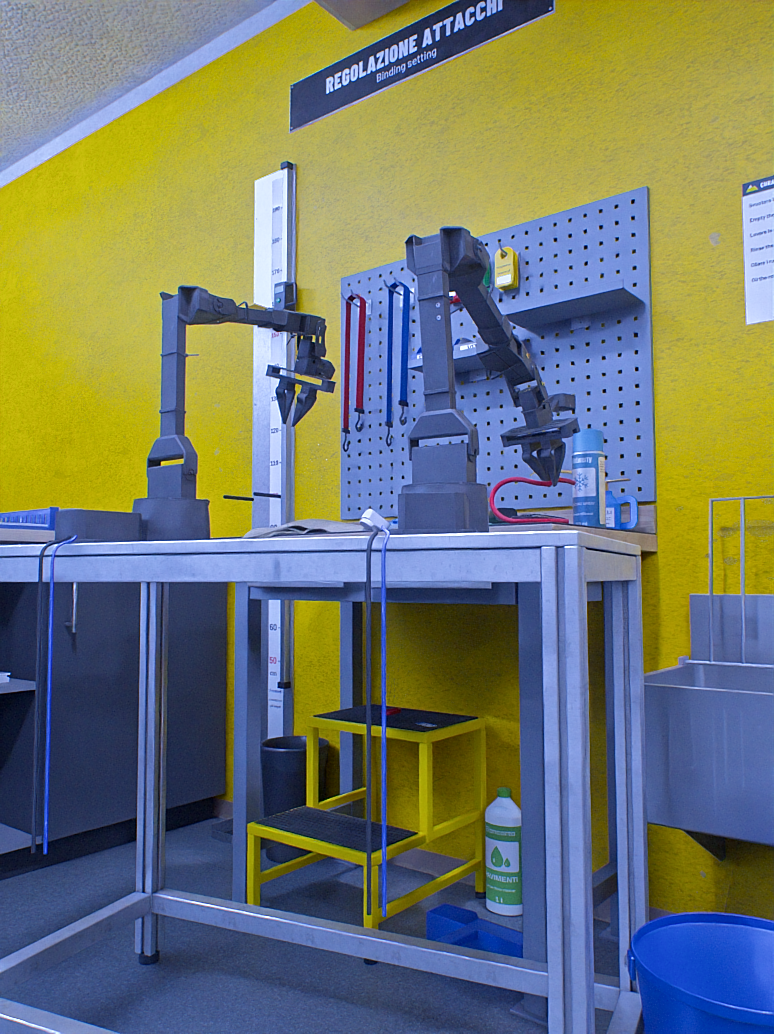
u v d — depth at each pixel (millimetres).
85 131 3287
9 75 3000
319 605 2369
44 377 3386
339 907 1875
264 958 1625
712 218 1730
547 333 1940
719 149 1728
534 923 1412
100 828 2268
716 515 1694
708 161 1741
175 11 2664
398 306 2225
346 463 2312
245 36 2703
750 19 1702
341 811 2132
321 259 2435
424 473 1178
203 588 2511
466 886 2000
